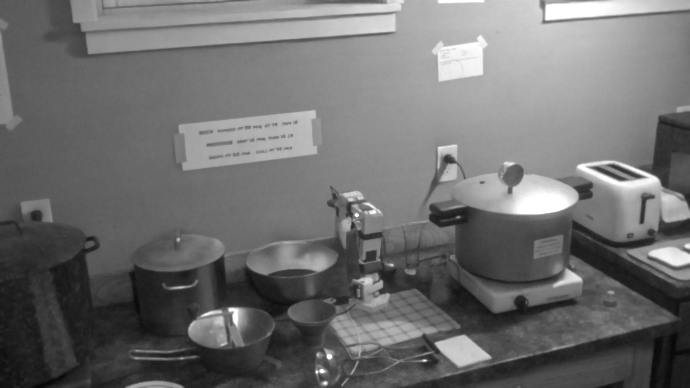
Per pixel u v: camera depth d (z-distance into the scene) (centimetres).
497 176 211.7
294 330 196.8
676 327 197.9
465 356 182.2
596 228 234.1
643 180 226.8
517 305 198.4
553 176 259.0
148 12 209.7
